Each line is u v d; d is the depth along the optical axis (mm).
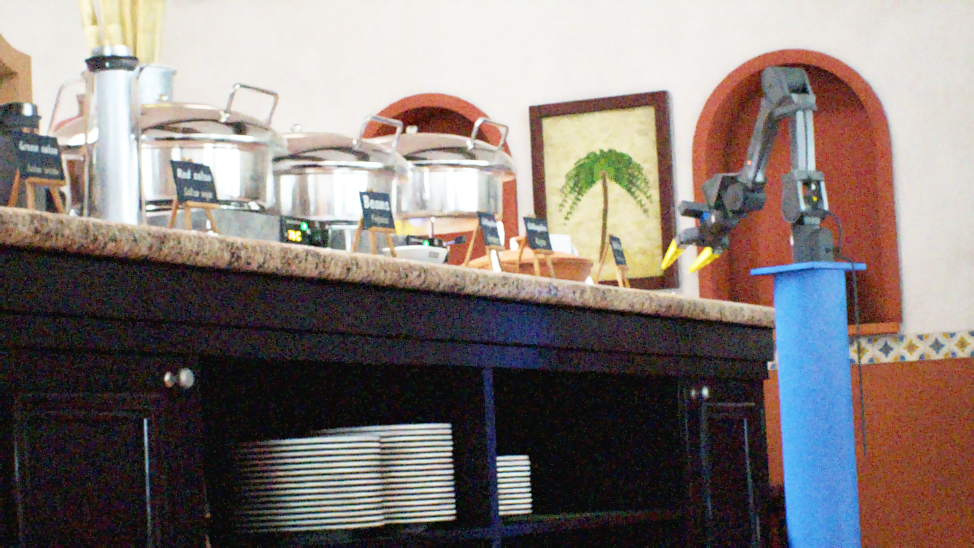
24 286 3249
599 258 10048
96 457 3414
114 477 3450
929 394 9464
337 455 4162
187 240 3548
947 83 9503
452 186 4893
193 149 4011
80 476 3374
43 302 3286
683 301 5435
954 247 9455
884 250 9548
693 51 9949
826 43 9716
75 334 3371
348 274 4001
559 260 5369
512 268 5326
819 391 5176
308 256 3875
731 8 9891
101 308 3411
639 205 9987
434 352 4396
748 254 10034
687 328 5575
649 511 5374
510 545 5711
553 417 5684
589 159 10091
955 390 9422
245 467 4210
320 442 4138
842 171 9887
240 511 4170
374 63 10560
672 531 5546
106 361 3455
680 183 9941
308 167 4397
